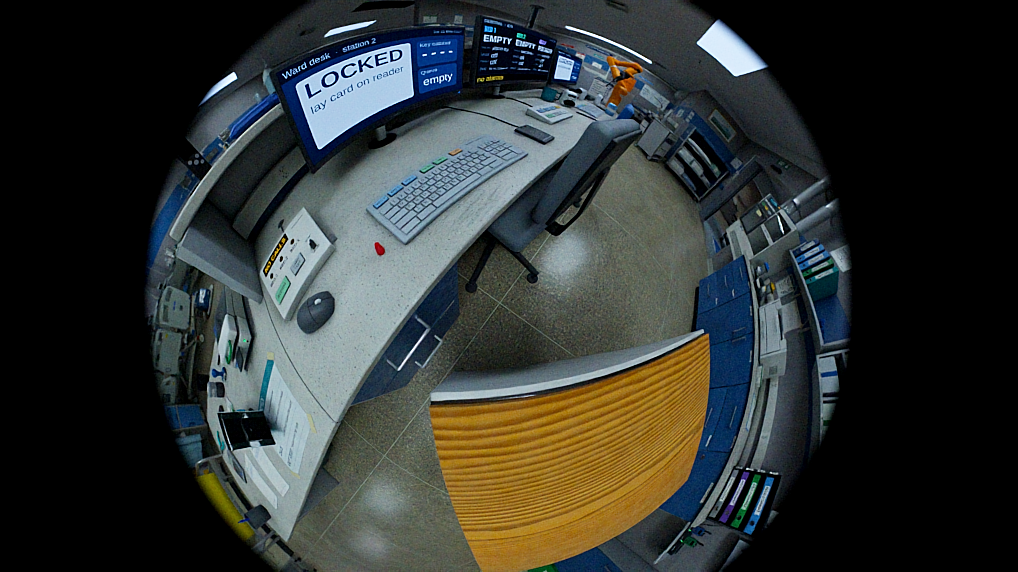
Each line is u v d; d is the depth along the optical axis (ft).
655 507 0.609
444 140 1.545
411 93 0.965
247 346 0.606
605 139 0.794
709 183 5.632
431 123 1.647
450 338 3.429
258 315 0.791
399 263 1.150
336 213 1.179
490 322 3.605
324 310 0.927
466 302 3.640
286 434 0.575
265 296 0.860
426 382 3.155
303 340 0.892
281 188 0.950
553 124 1.969
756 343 1.255
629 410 0.951
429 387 3.139
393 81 0.703
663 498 0.649
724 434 1.063
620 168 5.985
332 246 1.060
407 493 2.295
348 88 0.457
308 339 0.905
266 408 0.566
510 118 1.854
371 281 1.093
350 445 2.421
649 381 1.022
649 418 0.945
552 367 2.067
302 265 0.919
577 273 4.139
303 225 0.913
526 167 1.542
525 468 0.793
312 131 0.520
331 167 1.317
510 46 0.902
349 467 2.188
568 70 1.959
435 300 1.729
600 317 3.947
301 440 0.624
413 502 2.220
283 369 0.772
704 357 1.173
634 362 1.117
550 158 1.648
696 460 1.314
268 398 0.617
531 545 0.524
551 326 3.742
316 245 0.971
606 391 0.971
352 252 1.120
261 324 0.786
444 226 1.260
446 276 1.601
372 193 1.268
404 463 2.575
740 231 2.706
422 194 1.254
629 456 0.848
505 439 0.837
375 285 1.091
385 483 2.277
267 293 0.873
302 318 0.828
